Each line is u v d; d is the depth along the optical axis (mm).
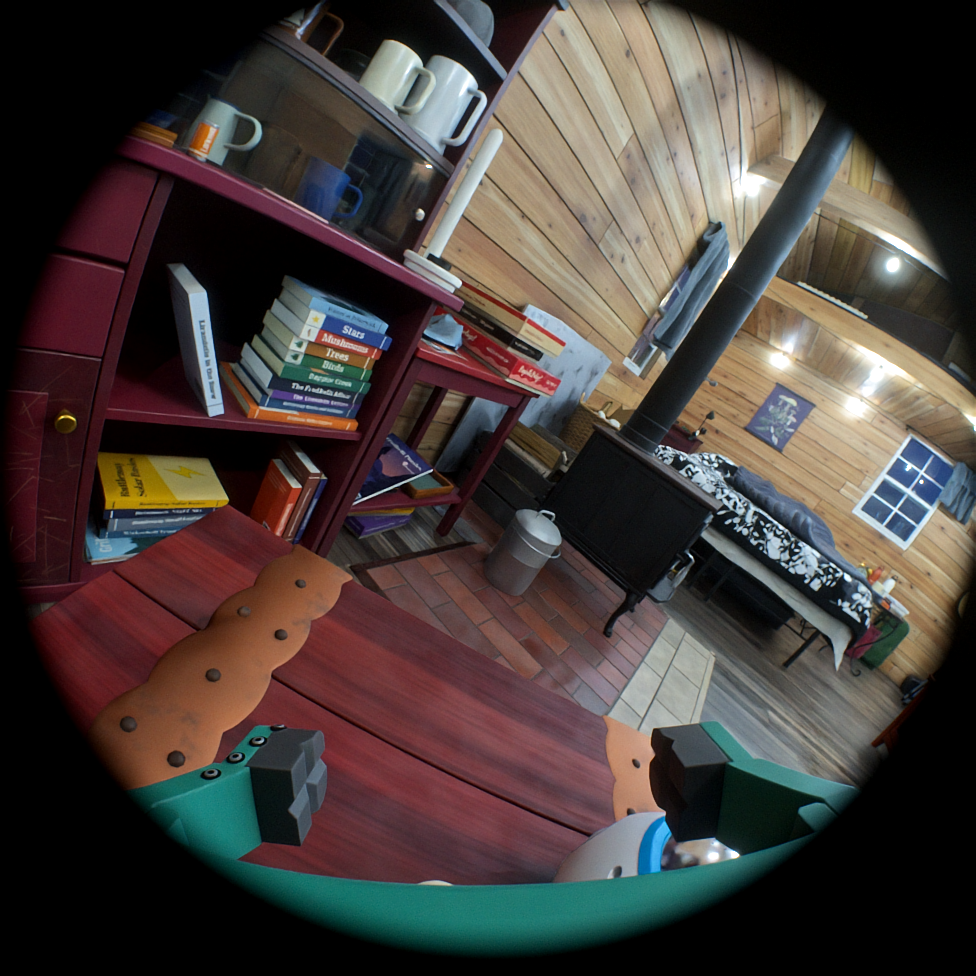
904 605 3412
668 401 1585
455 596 1285
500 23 763
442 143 774
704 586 2790
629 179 1694
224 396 742
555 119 1251
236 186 469
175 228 762
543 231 1539
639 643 1628
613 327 2409
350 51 670
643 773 336
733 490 2786
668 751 83
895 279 3058
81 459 531
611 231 1833
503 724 315
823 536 3321
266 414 747
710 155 1938
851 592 2052
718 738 81
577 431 2337
